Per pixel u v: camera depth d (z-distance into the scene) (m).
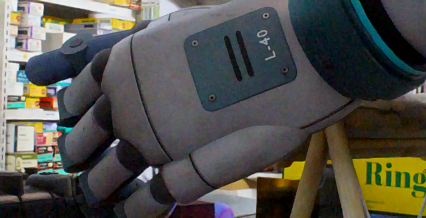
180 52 0.343
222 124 0.336
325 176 1.211
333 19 0.303
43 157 2.869
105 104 0.354
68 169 0.393
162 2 4.106
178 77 0.340
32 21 2.818
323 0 0.305
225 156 0.337
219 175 0.339
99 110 0.355
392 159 1.236
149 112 0.342
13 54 2.796
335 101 0.329
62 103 0.396
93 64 0.365
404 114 0.573
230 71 0.333
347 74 0.313
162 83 0.342
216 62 0.336
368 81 0.310
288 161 0.536
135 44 0.354
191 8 0.368
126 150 0.348
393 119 0.559
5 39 2.708
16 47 2.797
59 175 0.648
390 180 1.237
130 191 0.403
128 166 0.350
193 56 0.340
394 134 0.571
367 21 0.300
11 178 0.601
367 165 1.264
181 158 0.343
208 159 0.338
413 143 0.563
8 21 2.718
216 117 0.335
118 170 0.357
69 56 0.392
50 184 0.637
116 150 0.354
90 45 0.391
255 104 0.331
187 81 0.339
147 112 0.342
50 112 2.968
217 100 0.333
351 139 0.527
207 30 0.342
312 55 0.317
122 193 0.395
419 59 0.311
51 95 2.906
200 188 0.341
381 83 0.310
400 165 1.227
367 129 0.545
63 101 0.396
